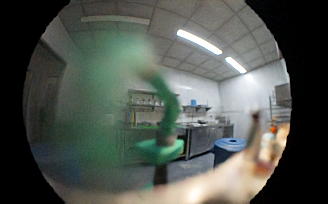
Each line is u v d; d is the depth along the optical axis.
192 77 2.956
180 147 0.649
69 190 0.106
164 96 0.440
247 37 0.905
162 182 0.584
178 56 2.101
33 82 0.948
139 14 0.947
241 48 1.256
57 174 0.278
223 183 0.187
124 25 1.138
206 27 1.072
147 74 0.250
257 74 1.663
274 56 0.859
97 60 0.059
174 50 1.875
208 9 0.718
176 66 2.625
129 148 0.065
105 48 0.068
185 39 1.478
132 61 0.123
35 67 0.906
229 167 0.271
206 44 1.433
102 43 0.064
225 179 0.204
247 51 1.253
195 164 1.572
